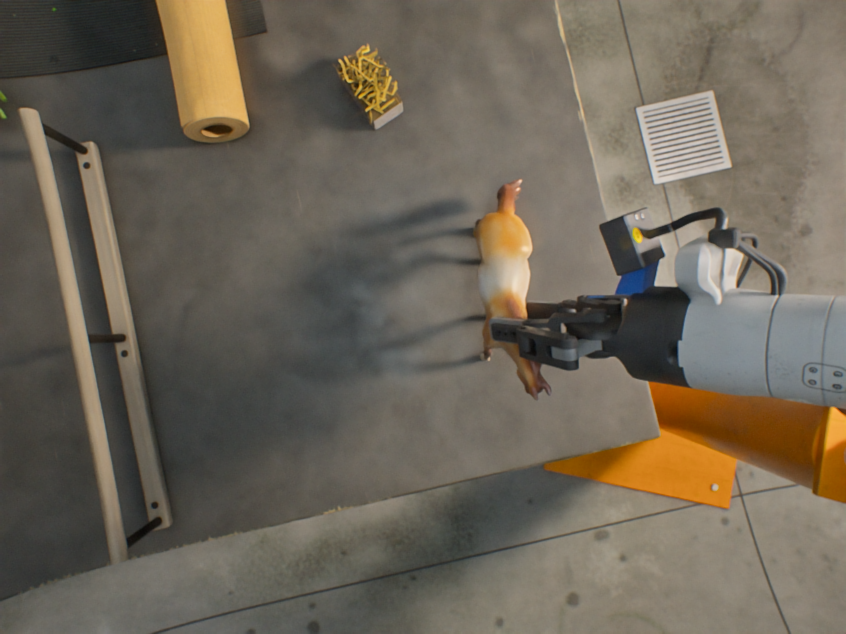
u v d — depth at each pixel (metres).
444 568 1.478
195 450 0.622
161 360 0.627
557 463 1.479
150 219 0.634
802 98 1.538
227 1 0.643
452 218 0.635
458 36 0.645
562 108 0.641
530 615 1.472
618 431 0.624
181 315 0.629
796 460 0.832
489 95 0.642
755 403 0.955
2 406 0.624
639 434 0.623
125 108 0.641
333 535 1.482
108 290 0.617
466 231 0.634
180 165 0.637
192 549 1.480
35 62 0.640
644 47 1.545
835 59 1.543
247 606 1.473
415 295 0.631
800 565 1.480
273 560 1.479
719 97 1.539
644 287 0.408
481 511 1.485
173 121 0.640
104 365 0.627
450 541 1.481
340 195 0.636
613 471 1.478
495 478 1.489
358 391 0.625
